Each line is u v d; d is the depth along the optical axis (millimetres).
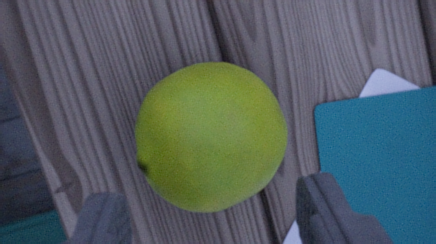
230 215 224
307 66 215
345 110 219
